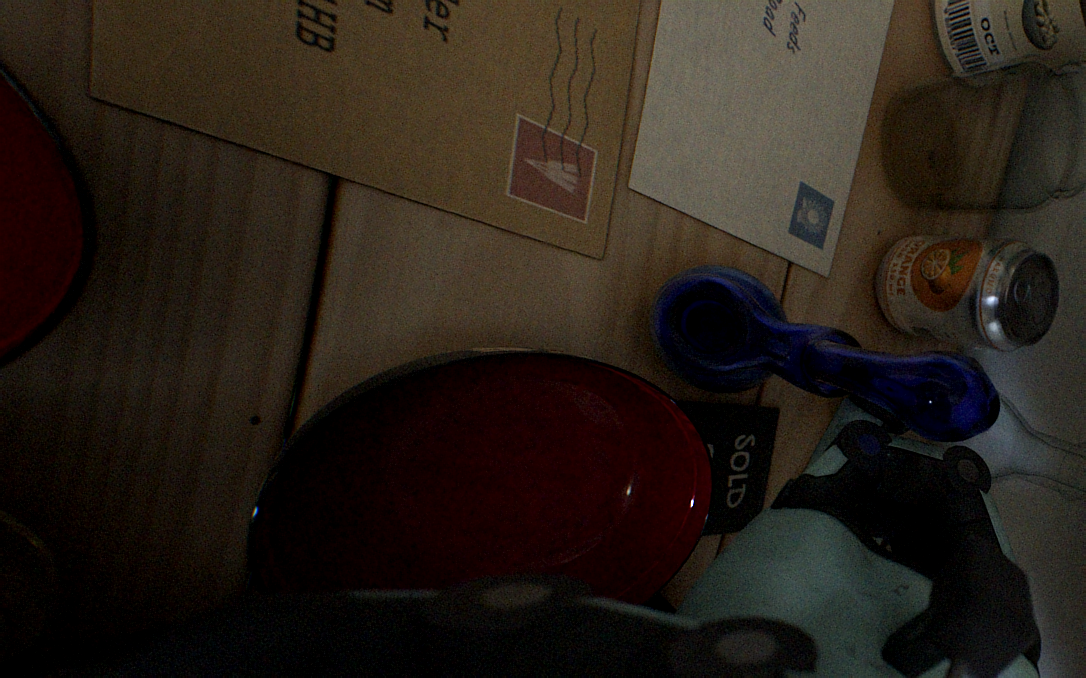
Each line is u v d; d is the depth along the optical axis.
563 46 0.236
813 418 0.364
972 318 0.311
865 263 0.364
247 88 0.191
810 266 0.334
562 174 0.244
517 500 0.244
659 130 0.264
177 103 0.185
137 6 0.179
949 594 0.112
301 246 0.205
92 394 0.189
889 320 0.372
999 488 0.423
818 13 0.303
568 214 0.248
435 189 0.221
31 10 0.171
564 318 0.257
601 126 0.249
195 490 0.205
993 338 0.317
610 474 0.264
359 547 0.212
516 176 0.234
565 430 0.248
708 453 0.242
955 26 0.347
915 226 0.386
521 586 0.101
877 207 0.360
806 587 0.149
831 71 0.315
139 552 0.202
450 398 0.220
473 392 0.223
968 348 0.460
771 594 0.146
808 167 0.318
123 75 0.179
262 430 0.210
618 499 0.267
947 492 0.203
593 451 0.257
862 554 0.163
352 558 0.209
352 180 0.208
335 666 0.085
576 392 0.245
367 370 0.222
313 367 0.214
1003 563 0.123
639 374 0.284
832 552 0.157
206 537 0.209
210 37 0.186
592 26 0.241
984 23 0.334
